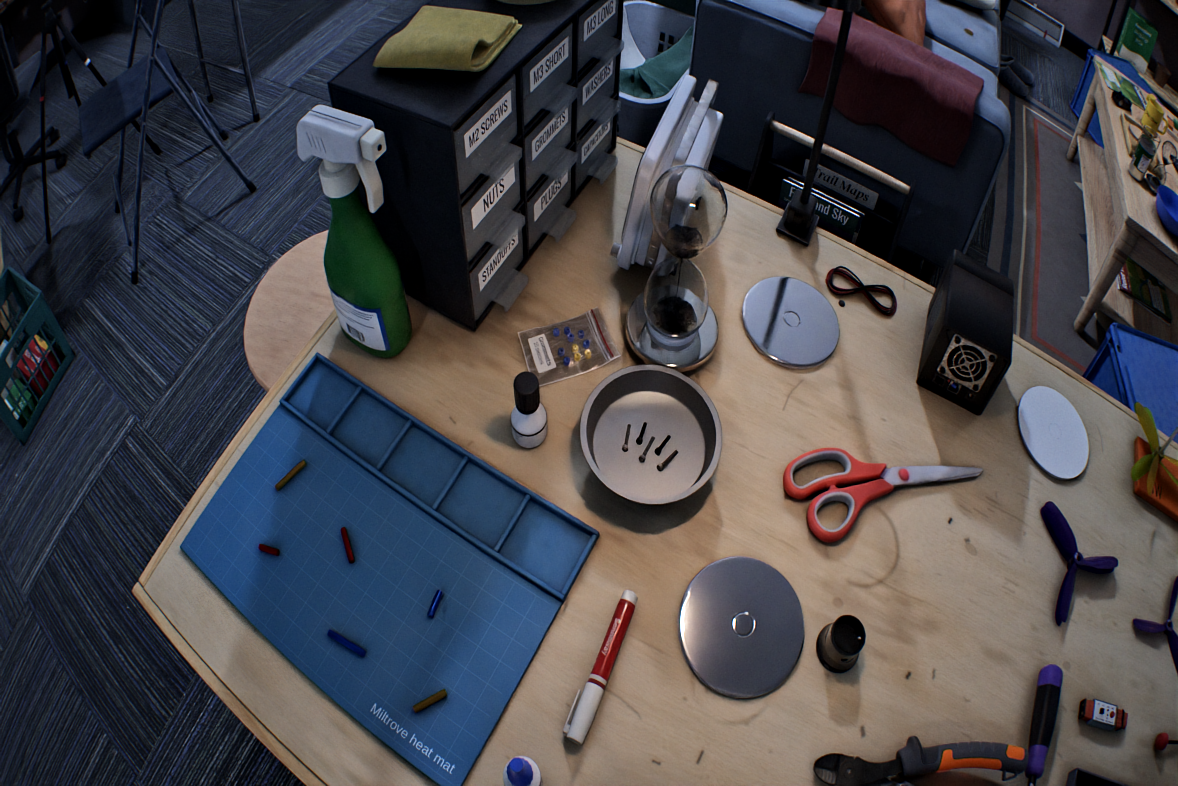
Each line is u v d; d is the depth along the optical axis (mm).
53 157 2166
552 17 608
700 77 1834
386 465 595
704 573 555
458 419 627
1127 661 502
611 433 612
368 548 550
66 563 1338
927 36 2056
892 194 1748
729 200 800
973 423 649
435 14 596
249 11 2825
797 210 755
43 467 1475
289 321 1016
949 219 1690
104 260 1912
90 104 1646
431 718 480
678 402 632
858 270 753
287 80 2448
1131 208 1577
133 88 1668
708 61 1788
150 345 1729
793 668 514
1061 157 2480
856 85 1567
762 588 549
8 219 2057
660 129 656
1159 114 1800
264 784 1156
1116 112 1900
